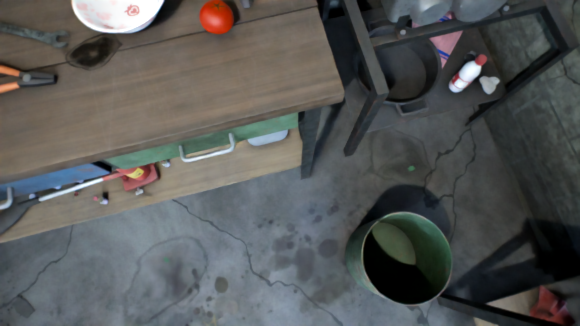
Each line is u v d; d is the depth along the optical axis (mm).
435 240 1141
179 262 1394
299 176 1487
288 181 1481
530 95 1256
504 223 1432
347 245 1376
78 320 1337
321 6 1269
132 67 673
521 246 1408
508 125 1409
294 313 1343
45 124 642
